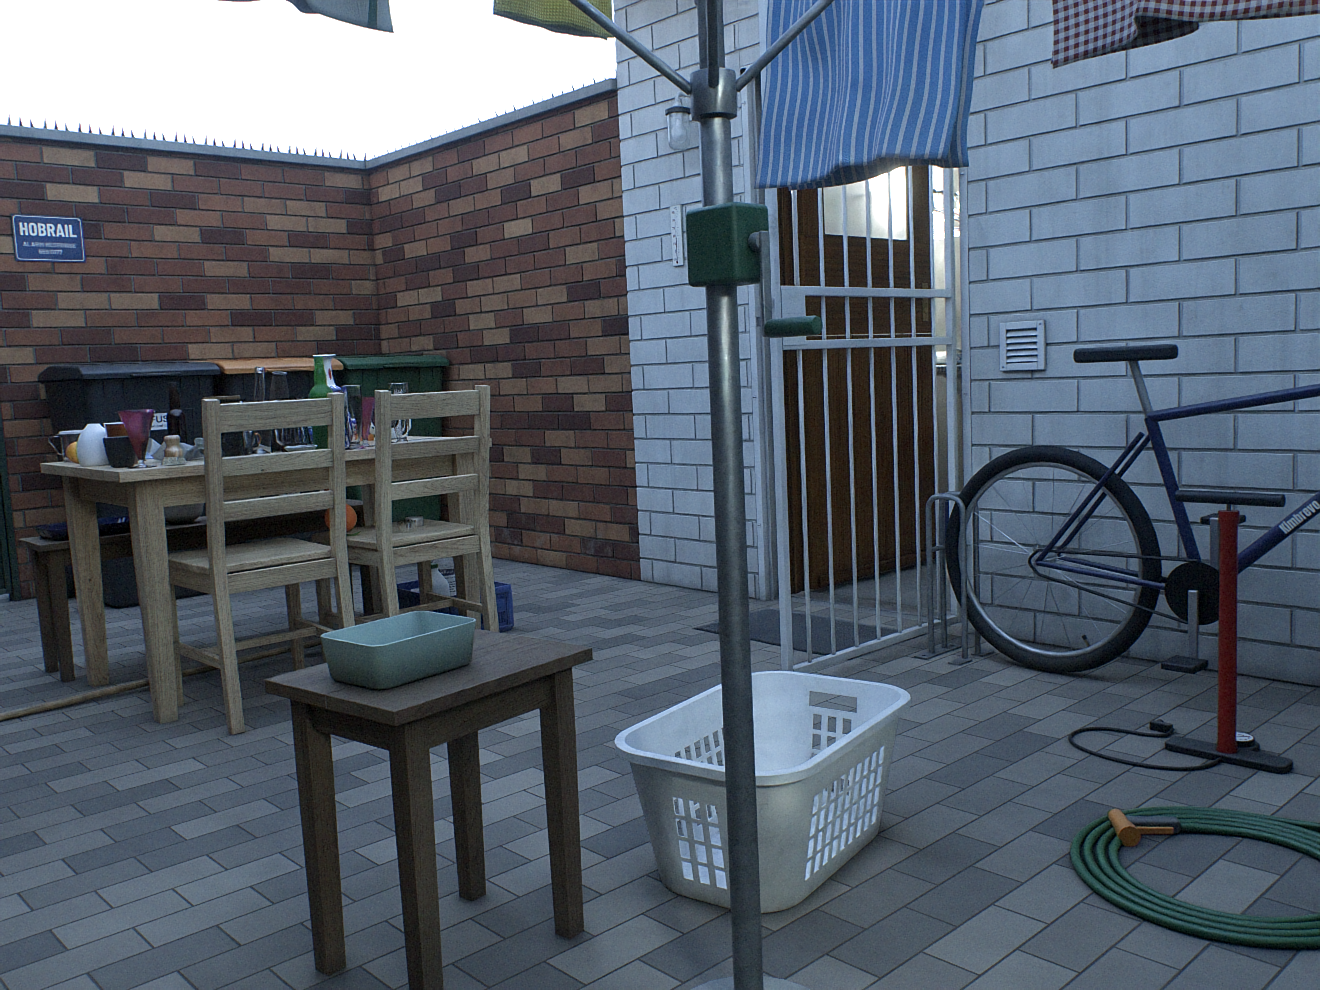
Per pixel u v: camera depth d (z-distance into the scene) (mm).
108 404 4769
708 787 1890
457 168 5665
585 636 3988
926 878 2017
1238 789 2354
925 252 4973
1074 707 2943
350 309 6266
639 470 4904
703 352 4545
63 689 3595
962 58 1946
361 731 1660
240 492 3310
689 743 2204
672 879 1995
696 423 4617
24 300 5163
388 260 6244
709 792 1891
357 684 1666
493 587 3613
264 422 3043
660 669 3504
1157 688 3074
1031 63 3408
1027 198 3462
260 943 1893
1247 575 3109
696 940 1836
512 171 5337
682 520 4739
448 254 5806
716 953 1793
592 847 2214
